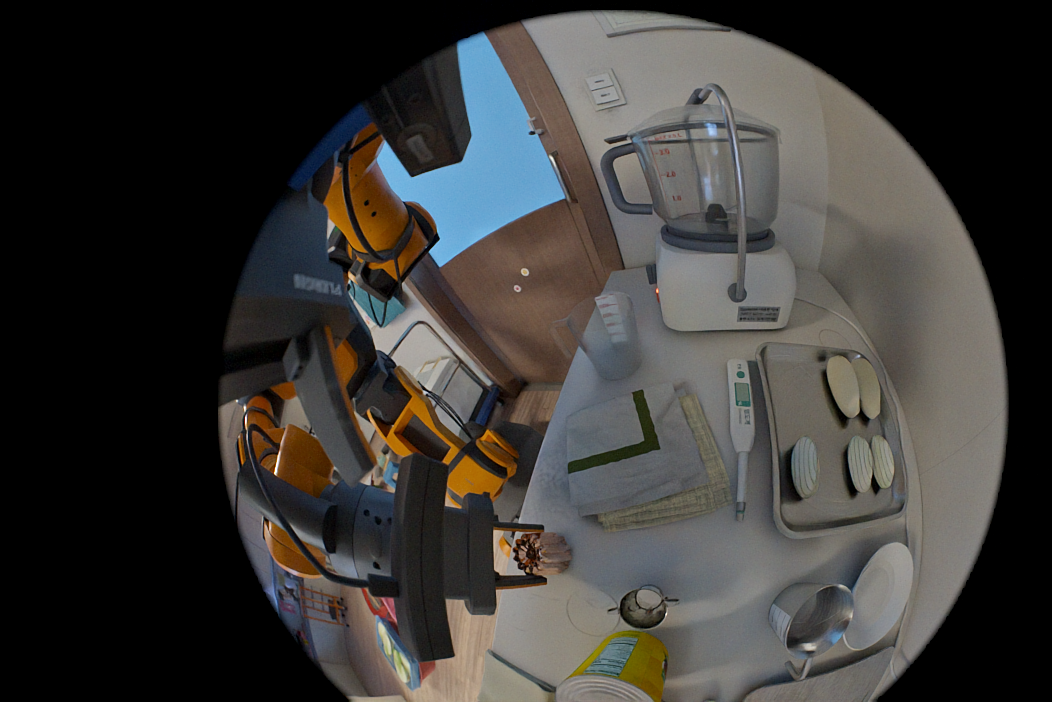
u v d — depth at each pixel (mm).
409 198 392
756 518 187
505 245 645
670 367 322
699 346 329
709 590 162
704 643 128
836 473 171
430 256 673
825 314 290
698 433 253
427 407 439
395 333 1036
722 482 217
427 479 93
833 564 121
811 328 284
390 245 116
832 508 154
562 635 163
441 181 376
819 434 202
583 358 385
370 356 300
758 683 70
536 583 172
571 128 232
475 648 583
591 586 194
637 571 194
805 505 171
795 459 189
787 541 161
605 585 192
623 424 275
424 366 1202
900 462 116
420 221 151
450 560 122
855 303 265
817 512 161
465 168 357
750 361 288
